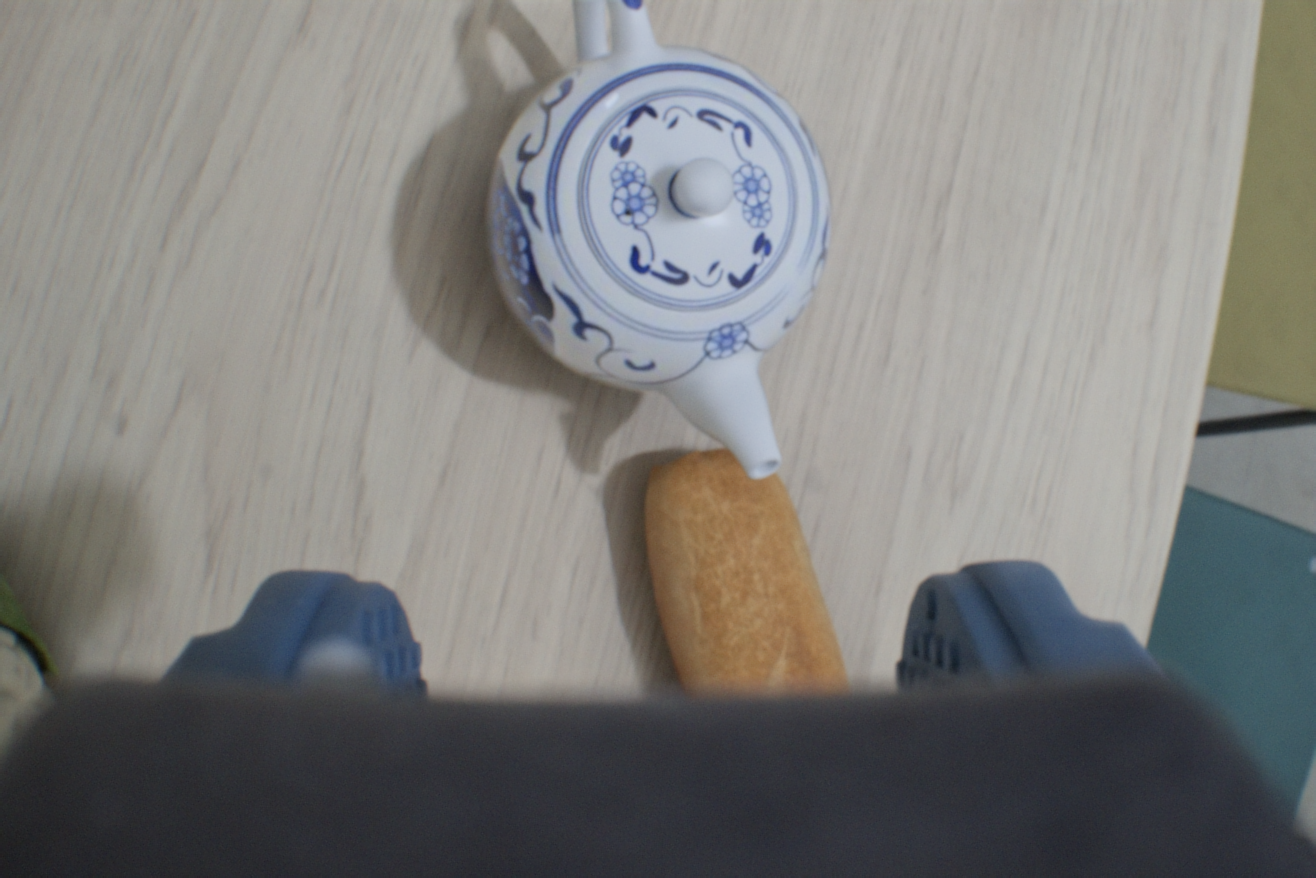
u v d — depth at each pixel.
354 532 0.335
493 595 0.349
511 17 0.360
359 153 0.341
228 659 0.073
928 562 0.401
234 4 0.328
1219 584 0.792
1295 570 0.819
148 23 0.318
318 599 0.083
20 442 0.298
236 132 0.328
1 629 0.243
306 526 0.330
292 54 0.335
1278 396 0.820
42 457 0.301
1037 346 0.420
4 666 0.234
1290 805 0.814
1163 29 0.450
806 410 0.388
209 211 0.324
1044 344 0.421
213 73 0.325
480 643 0.347
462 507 0.348
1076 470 0.424
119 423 0.311
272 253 0.331
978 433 0.410
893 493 0.398
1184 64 0.453
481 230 0.354
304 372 0.333
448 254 0.350
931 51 0.412
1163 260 0.443
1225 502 0.797
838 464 0.391
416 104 0.348
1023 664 0.079
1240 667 0.797
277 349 0.330
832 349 0.393
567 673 0.356
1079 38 0.435
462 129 0.353
